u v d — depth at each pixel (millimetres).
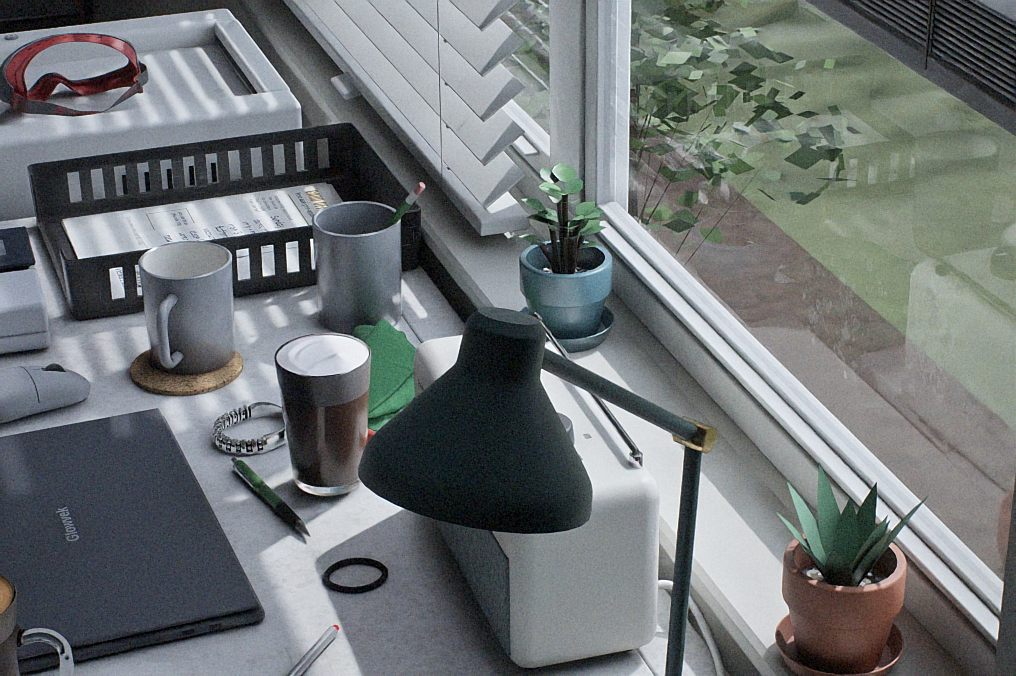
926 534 1463
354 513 1704
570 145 2010
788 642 1458
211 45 2581
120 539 1636
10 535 1643
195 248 1932
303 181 2302
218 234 2175
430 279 2094
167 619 1539
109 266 2000
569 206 2040
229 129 2307
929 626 1468
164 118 2284
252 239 2036
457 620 1568
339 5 2436
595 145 1957
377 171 2215
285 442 1804
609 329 1866
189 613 1546
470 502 1062
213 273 1870
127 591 1572
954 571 1430
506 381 1088
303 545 1662
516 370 1088
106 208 2241
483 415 1080
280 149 2336
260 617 1562
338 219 2010
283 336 1986
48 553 1620
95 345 1973
